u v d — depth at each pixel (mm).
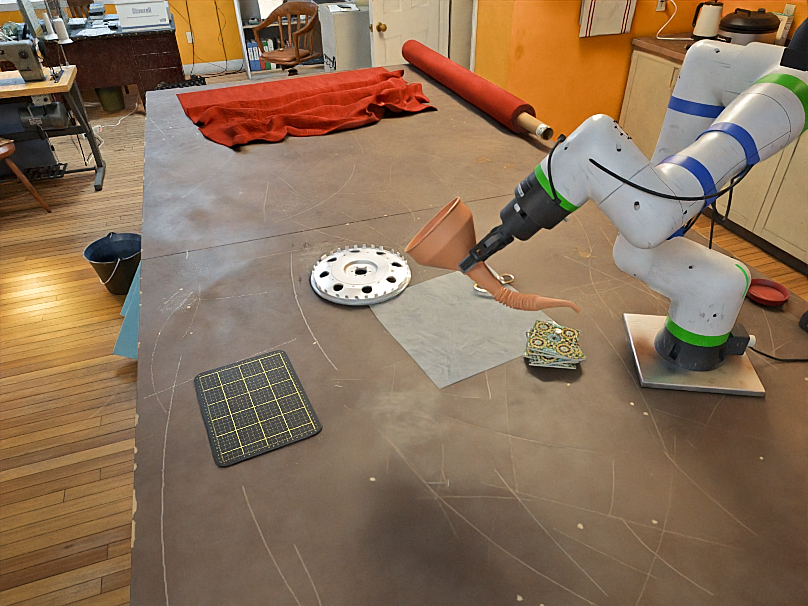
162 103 3068
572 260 1736
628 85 4109
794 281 3160
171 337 1473
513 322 1496
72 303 3111
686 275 1241
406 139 2576
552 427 1209
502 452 1159
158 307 1579
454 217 1059
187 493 1093
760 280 1597
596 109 4185
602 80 4067
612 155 906
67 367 2695
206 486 1105
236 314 1547
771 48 1067
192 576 962
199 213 2029
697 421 1216
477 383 1319
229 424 1227
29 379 2633
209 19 6606
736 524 1021
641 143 4115
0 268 3411
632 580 943
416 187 2170
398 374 1348
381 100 2913
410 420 1232
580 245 1807
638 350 1376
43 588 1845
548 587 936
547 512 1047
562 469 1123
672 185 907
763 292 1573
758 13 3344
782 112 967
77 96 4179
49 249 3581
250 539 1014
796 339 1424
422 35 4639
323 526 1032
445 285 1639
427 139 2572
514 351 1404
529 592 930
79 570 1891
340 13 4517
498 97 2666
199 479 1119
